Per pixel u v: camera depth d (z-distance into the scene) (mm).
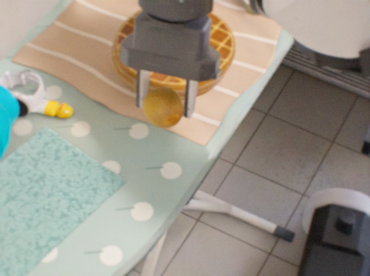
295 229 2107
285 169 2228
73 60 1241
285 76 2444
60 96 1195
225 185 2192
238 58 1248
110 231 1051
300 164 2239
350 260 1827
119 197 1085
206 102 1191
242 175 2214
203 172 1124
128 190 1092
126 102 1188
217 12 1312
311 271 1808
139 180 1103
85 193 1085
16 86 1207
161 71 996
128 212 1070
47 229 1049
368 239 1862
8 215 1061
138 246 1038
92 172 1106
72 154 1124
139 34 984
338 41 745
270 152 2264
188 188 1097
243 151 2265
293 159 2250
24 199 1078
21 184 1093
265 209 2145
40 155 1124
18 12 1319
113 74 1223
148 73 1043
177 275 2019
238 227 2109
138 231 1052
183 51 978
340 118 2344
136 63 1000
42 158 1121
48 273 1011
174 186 1097
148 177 1106
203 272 2025
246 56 1250
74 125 1161
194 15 947
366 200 1929
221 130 1159
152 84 1164
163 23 960
